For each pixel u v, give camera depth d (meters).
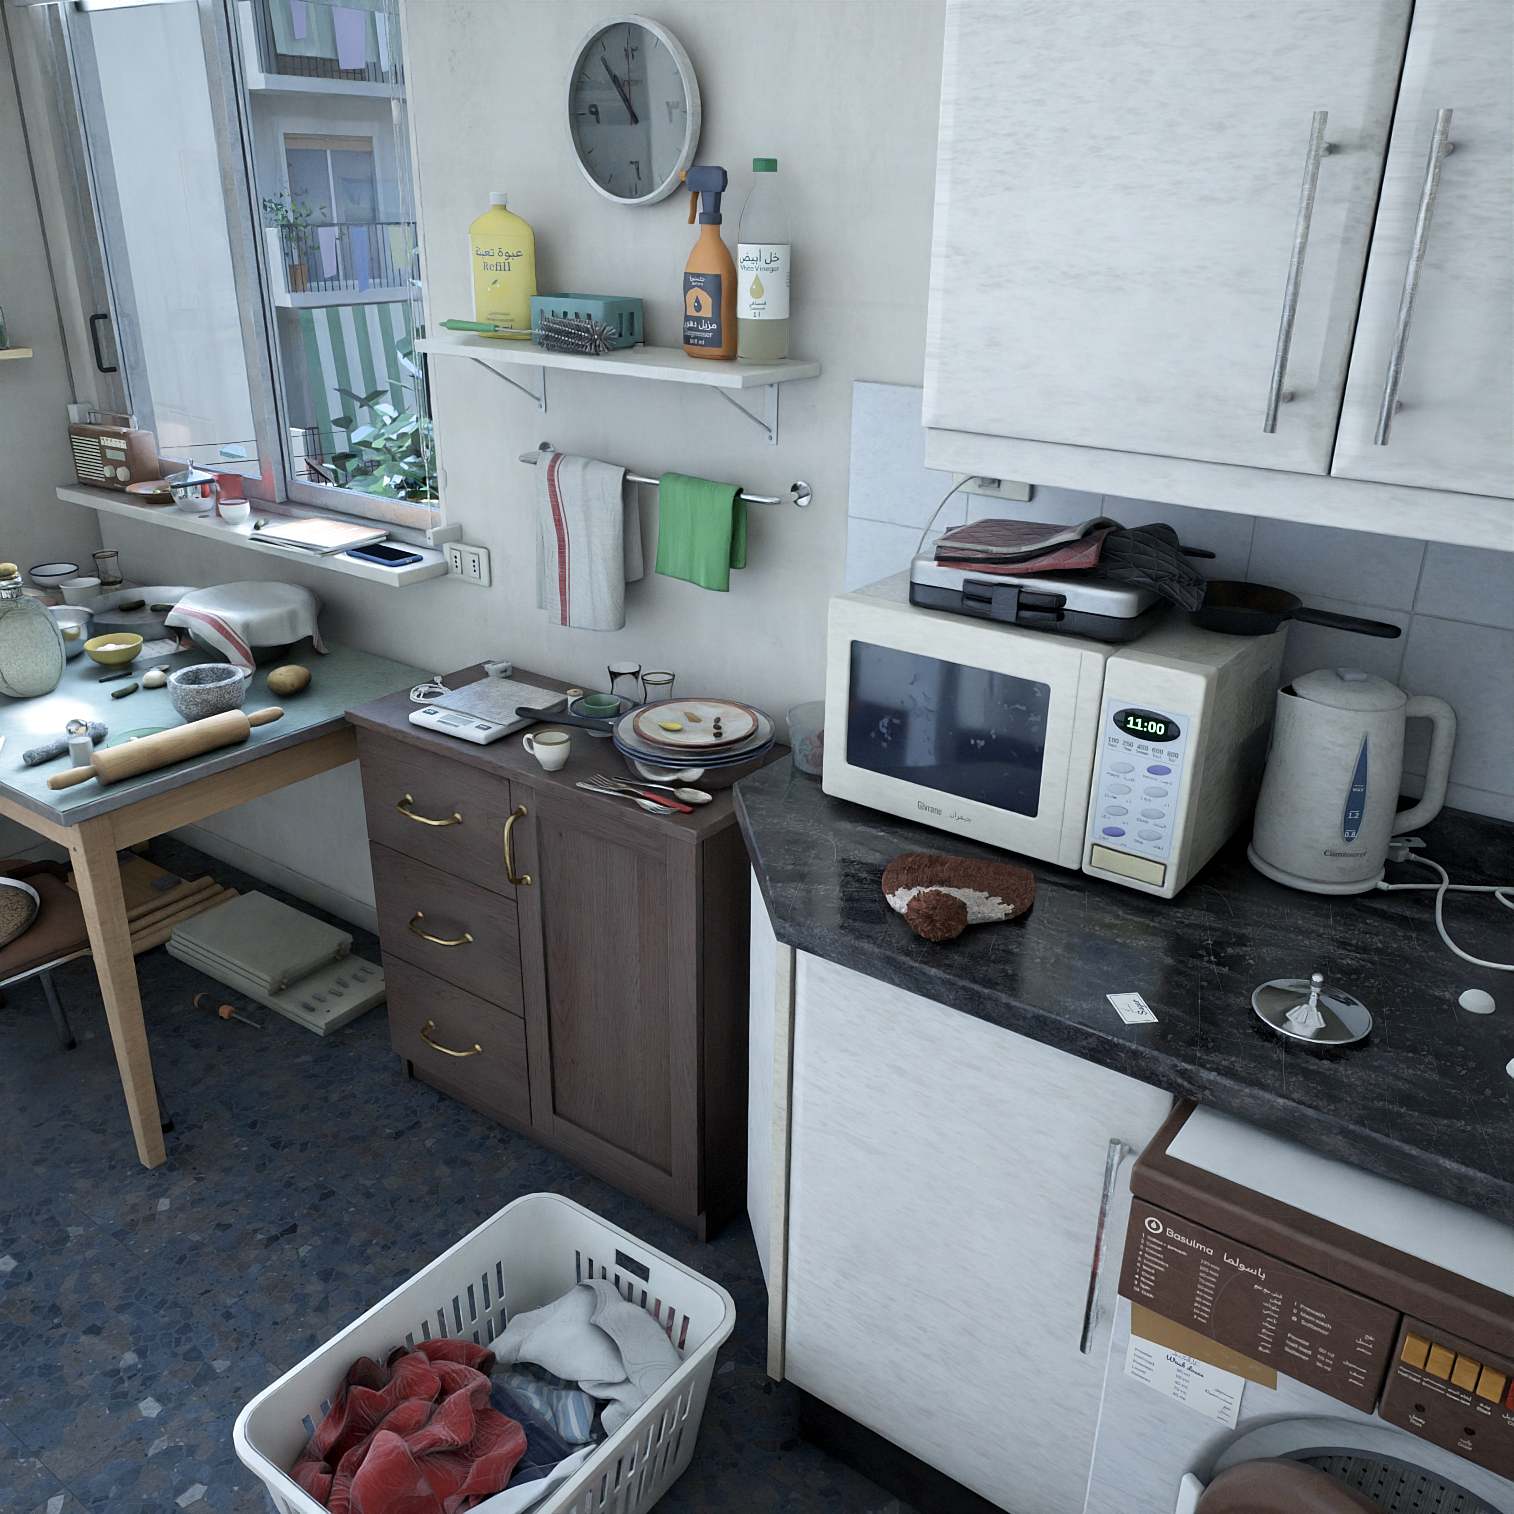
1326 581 1.664
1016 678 1.588
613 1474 1.685
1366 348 1.242
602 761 2.182
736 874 2.085
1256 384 1.307
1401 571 1.609
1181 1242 1.223
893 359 1.931
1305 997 1.336
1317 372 1.271
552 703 2.346
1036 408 1.449
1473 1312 1.072
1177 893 1.586
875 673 1.707
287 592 2.824
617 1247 1.956
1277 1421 1.260
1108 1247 1.432
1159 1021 1.342
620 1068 2.264
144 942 3.130
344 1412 1.754
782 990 1.604
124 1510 1.825
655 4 1.980
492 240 2.185
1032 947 1.470
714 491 2.084
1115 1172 1.351
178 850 3.616
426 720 2.291
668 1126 2.236
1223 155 1.261
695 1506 1.840
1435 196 1.140
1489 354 1.184
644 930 2.116
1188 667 1.458
